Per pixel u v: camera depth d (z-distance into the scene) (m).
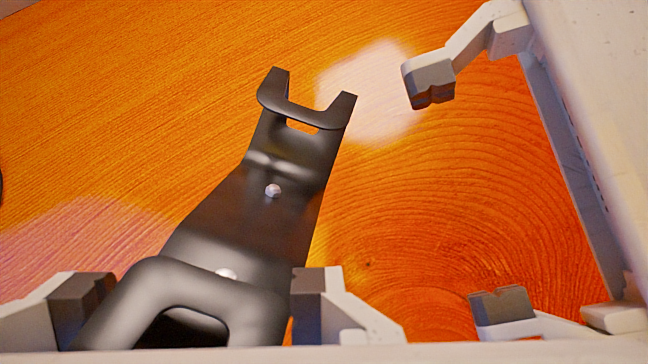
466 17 0.552
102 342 0.093
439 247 0.475
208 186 0.516
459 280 0.464
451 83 0.142
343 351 0.066
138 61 0.572
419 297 0.462
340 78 0.542
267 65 0.555
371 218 0.490
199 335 0.115
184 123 0.541
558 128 0.147
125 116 0.551
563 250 0.464
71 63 0.579
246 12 0.580
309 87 0.542
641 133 0.113
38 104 0.565
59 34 0.594
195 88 0.554
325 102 0.534
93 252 0.504
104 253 0.502
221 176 0.518
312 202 0.194
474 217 0.481
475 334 0.448
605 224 0.136
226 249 0.138
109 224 0.512
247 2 0.585
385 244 0.480
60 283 0.105
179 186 0.518
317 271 0.111
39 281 0.499
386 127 0.519
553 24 0.126
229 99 0.546
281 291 0.132
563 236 0.468
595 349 0.066
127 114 0.551
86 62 0.578
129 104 0.555
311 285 0.104
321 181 0.216
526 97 0.516
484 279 0.462
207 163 0.524
